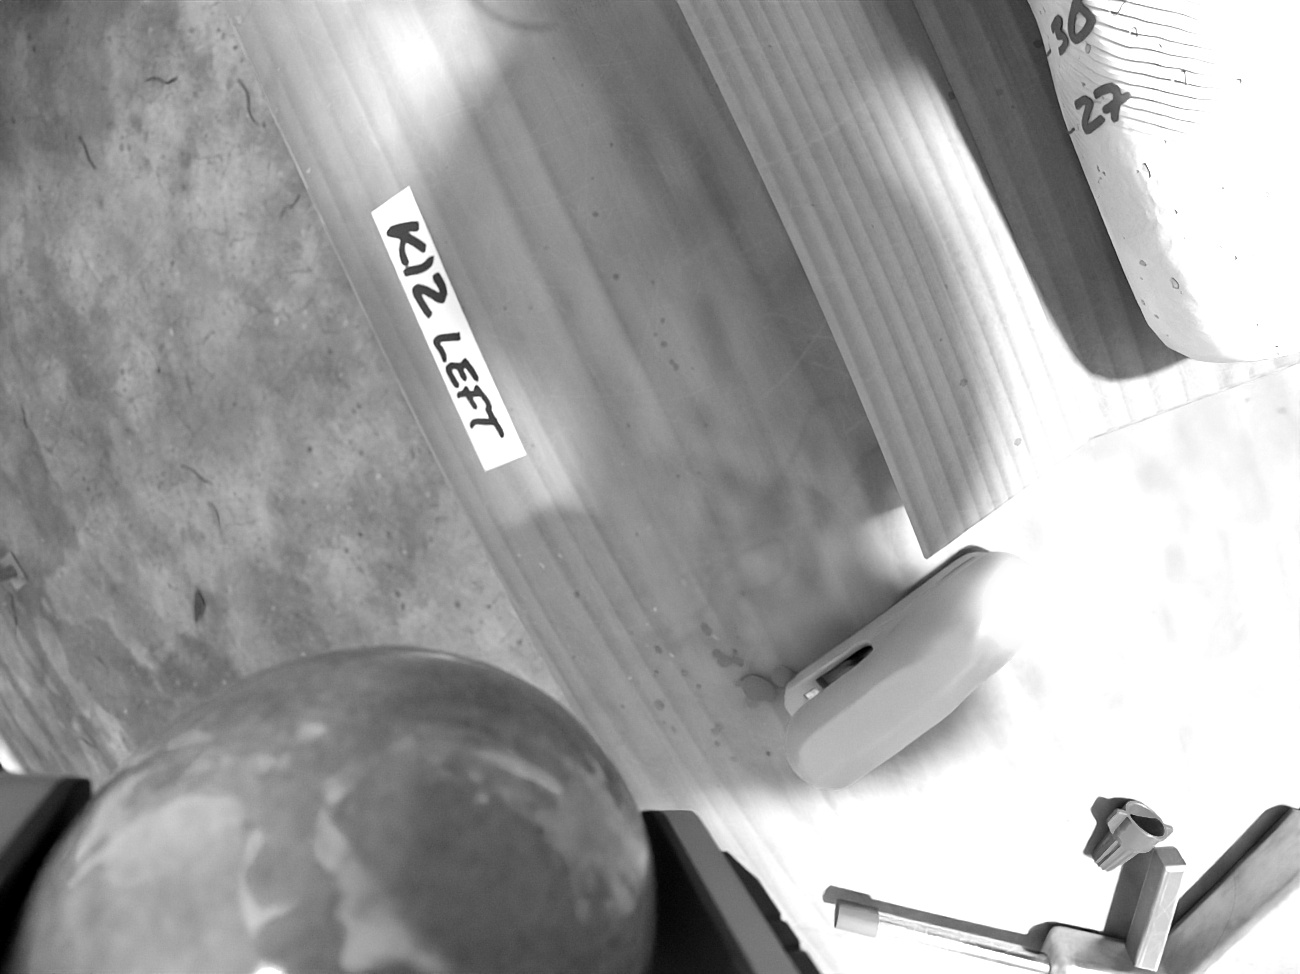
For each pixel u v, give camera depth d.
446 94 0.230
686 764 0.281
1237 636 0.198
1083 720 0.222
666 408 0.238
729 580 0.250
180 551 1.601
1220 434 0.185
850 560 0.233
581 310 0.238
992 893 0.254
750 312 0.220
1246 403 0.180
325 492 1.369
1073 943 0.237
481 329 0.252
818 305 0.212
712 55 0.147
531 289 0.241
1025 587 0.188
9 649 2.124
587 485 0.257
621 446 0.248
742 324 0.222
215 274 1.304
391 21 0.228
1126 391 0.177
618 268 0.229
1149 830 0.219
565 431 0.253
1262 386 0.178
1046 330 0.179
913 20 0.166
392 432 1.267
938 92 0.168
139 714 1.925
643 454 0.246
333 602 1.459
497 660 1.349
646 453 0.245
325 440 1.329
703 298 0.223
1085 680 0.218
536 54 0.216
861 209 0.159
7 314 1.584
